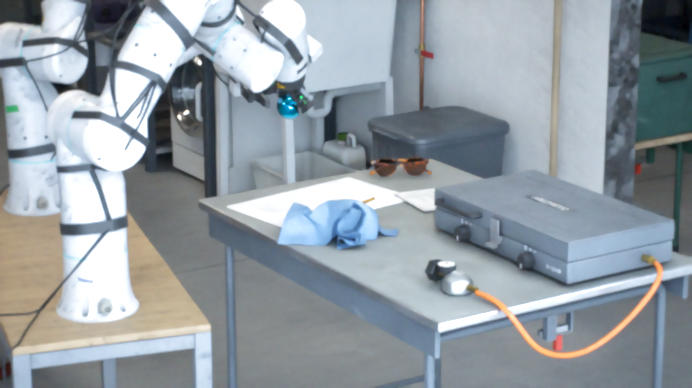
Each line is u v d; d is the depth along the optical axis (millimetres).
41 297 3558
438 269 3605
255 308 5550
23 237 3933
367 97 6676
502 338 5295
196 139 6867
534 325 5399
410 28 6360
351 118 6797
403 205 4182
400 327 3576
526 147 5889
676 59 5973
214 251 6095
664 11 8652
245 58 3692
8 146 4093
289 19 3706
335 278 3742
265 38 3721
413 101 6416
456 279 3573
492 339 5288
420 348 3525
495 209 3808
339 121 6876
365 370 5057
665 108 5778
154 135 7023
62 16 3986
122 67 3305
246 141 6690
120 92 3297
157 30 3310
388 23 6178
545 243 3653
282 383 4968
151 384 4968
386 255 3826
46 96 4054
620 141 5575
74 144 3322
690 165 7120
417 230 3995
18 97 4033
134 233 3957
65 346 3328
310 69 6059
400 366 5085
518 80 5869
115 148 3288
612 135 5551
